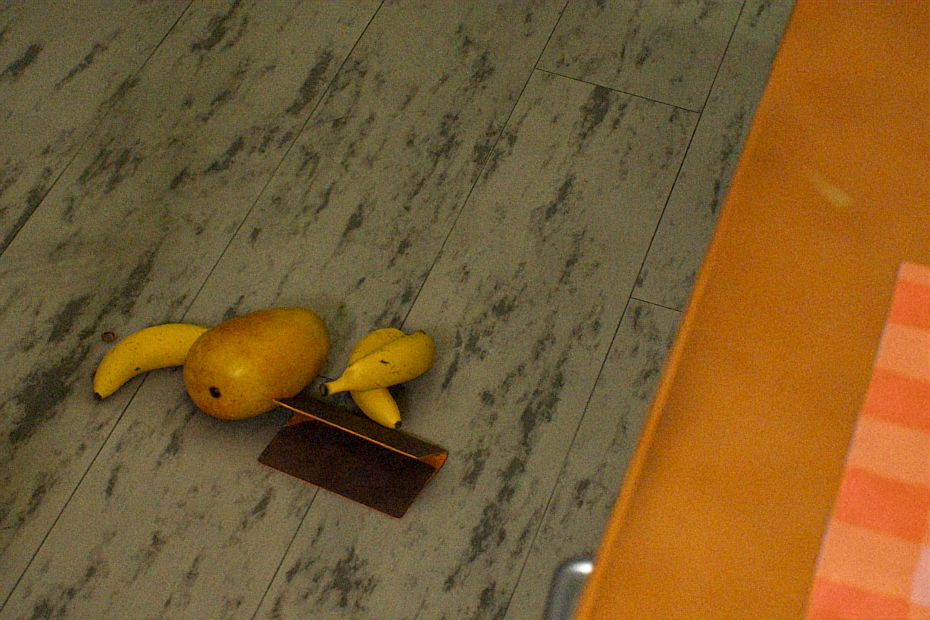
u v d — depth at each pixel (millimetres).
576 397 2594
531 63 3083
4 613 2237
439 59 3060
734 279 1165
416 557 2374
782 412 1094
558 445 2531
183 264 2671
